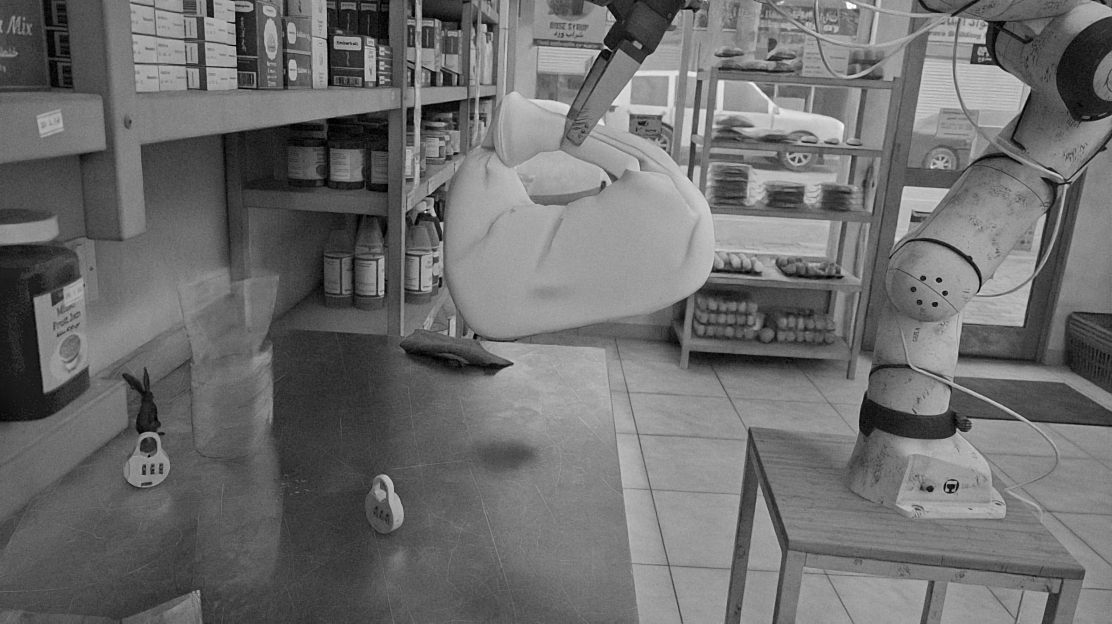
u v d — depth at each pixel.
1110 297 4.267
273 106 0.807
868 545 1.073
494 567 0.802
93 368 1.083
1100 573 2.413
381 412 1.153
